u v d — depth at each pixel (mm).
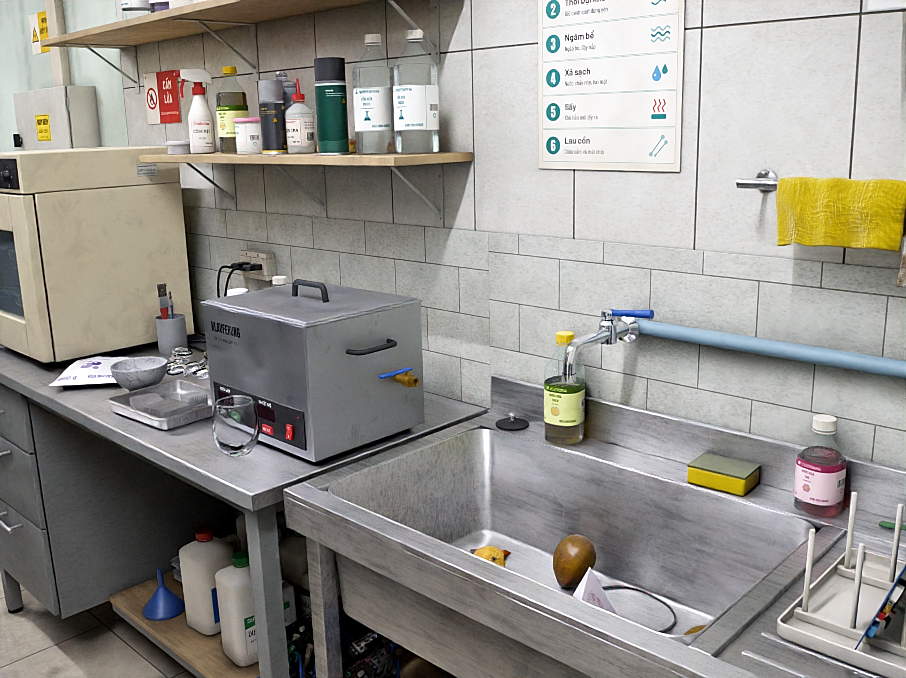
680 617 1458
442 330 1925
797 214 1245
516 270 1745
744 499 1391
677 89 1430
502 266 1769
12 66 3332
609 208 1571
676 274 1497
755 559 1383
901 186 1142
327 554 1504
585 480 1600
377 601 1432
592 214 1598
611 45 1500
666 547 1498
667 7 1414
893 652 974
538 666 1195
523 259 1727
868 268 1271
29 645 2526
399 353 1675
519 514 1727
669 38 1422
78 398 2014
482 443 1754
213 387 1763
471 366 1884
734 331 1441
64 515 2340
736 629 1034
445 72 1782
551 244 1672
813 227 1235
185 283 2496
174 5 2118
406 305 1671
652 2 1431
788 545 1340
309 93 2098
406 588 1367
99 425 1850
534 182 1677
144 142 2706
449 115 1797
